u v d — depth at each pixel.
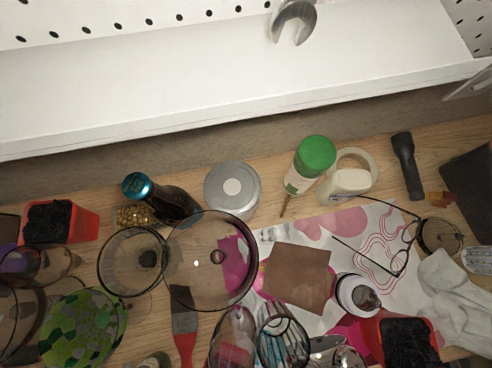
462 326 0.394
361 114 0.449
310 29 0.139
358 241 0.488
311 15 0.131
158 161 0.466
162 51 0.181
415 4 0.196
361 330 0.437
